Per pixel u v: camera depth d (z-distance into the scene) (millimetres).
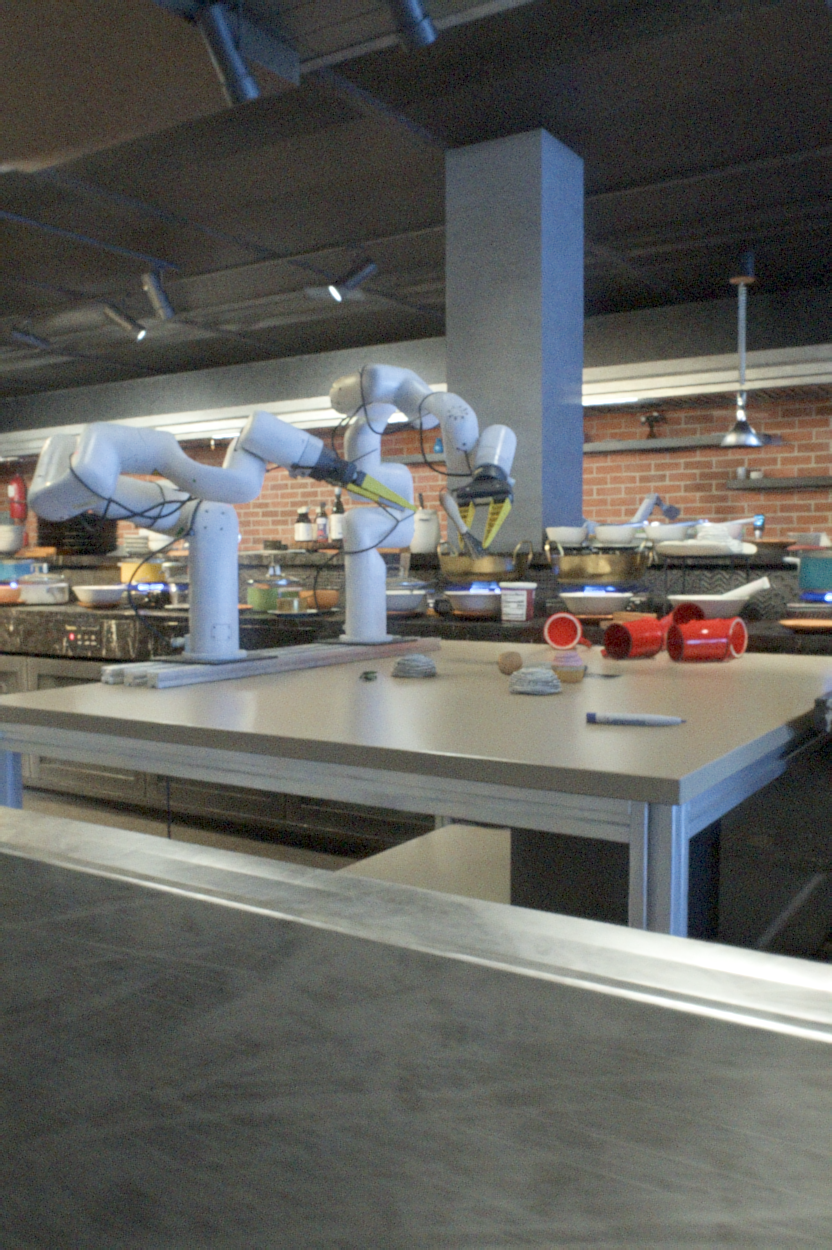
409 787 1289
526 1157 284
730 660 2359
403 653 2529
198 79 3098
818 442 7005
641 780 1106
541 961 284
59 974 387
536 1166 282
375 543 2489
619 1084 269
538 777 1171
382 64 3560
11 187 4701
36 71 3027
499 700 1699
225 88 2786
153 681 1874
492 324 3853
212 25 2701
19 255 5385
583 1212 275
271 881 356
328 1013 320
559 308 3862
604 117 3997
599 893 1922
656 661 2343
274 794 3594
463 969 294
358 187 4299
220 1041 344
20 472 11460
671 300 6231
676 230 4873
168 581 4015
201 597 2040
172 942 355
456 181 3901
